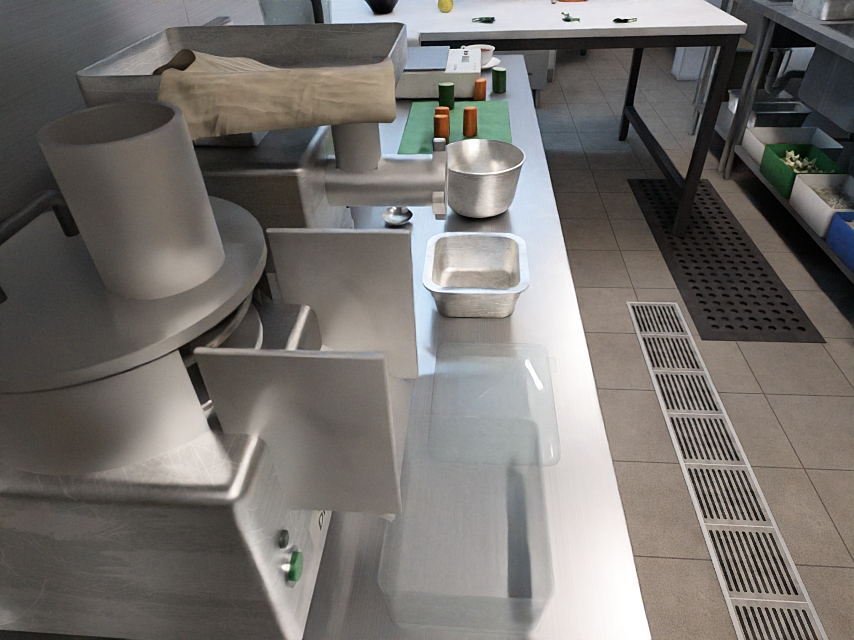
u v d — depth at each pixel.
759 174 2.767
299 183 0.723
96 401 0.340
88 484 0.367
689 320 2.201
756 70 2.813
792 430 1.762
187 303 0.370
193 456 0.380
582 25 2.181
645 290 2.365
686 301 2.290
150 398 0.356
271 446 0.401
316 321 0.518
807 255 2.530
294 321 0.492
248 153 0.745
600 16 2.299
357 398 0.363
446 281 0.968
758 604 1.352
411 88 1.718
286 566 0.444
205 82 0.617
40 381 0.321
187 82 0.621
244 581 0.418
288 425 0.385
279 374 0.355
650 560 1.450
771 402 1.855
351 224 0.978
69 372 0.322
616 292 2.361
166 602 0.449
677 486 1.618
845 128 2.176
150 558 0.407
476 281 0.965
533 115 1.608
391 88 0.610
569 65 5.070
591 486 0.641
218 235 0.403
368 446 0.392
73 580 0.438
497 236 0.957
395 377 0.559
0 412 0.337
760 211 2.859
